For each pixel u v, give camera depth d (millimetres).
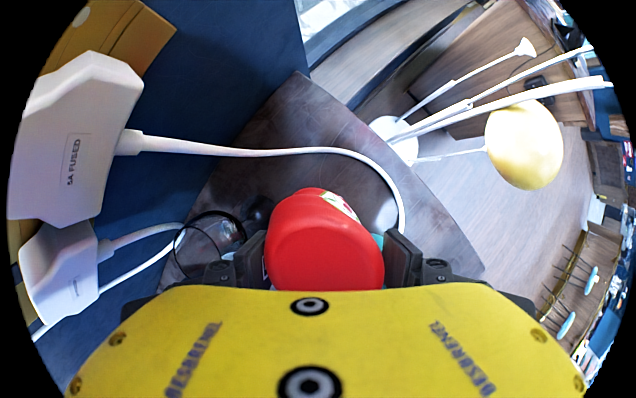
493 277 1238
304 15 251
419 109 1006
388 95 998
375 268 86
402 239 92
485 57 352
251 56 127
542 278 1257
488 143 326
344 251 85
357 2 295
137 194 121
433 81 698
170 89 86
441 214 234
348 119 214
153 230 94
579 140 831
